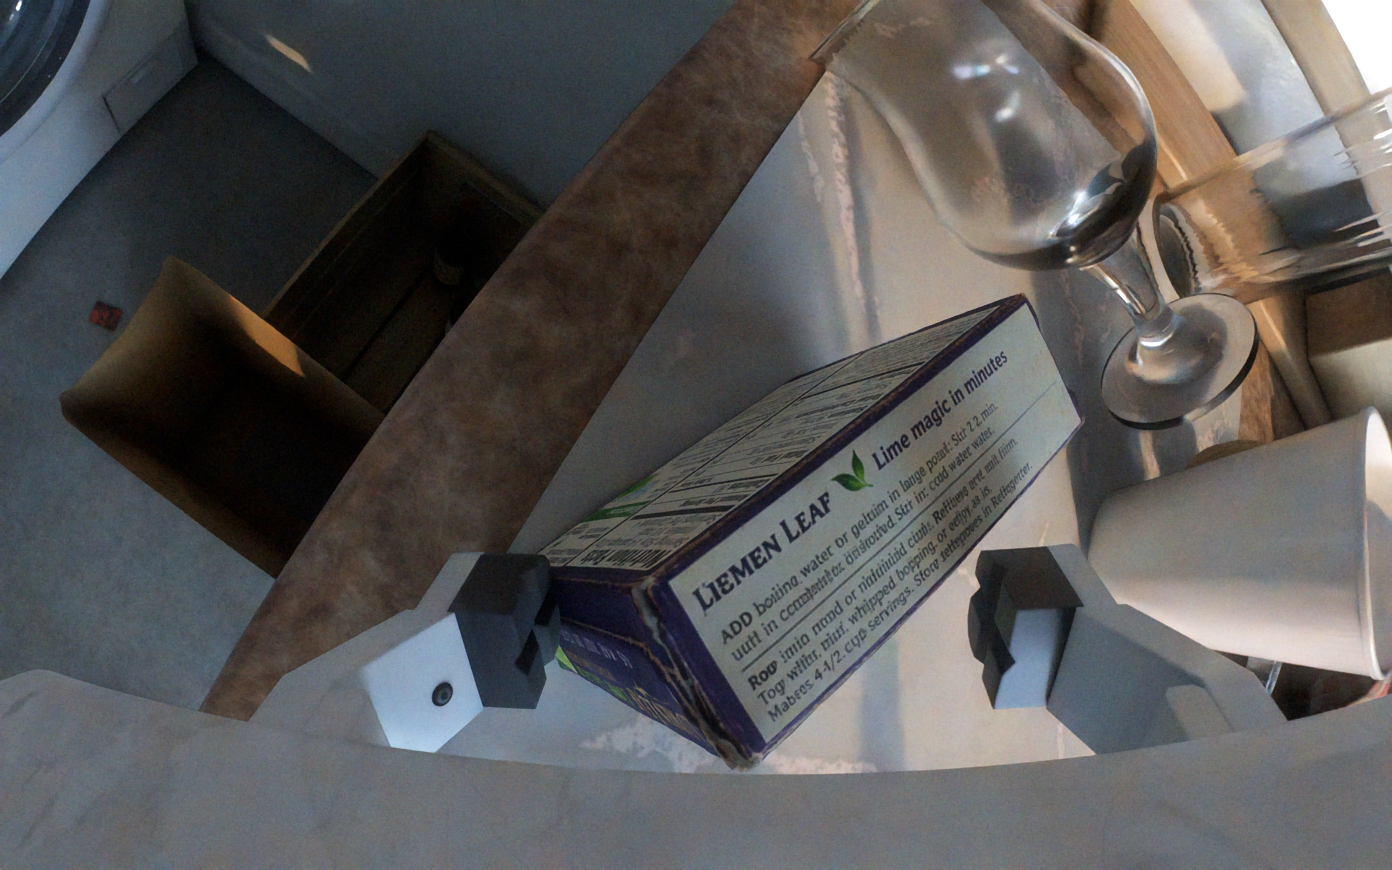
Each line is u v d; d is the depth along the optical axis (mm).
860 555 85
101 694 59
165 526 807
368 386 952
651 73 600
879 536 87
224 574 835
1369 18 229
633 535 97
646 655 75
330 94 880
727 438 133
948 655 183
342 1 687
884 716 171
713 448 132
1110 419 235
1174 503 186
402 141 906
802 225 182
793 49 194
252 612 844
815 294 180
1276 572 145
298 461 902
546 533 141
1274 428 327
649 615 72
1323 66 206
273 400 897
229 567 840
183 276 560
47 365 750
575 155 761
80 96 661
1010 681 84
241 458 867
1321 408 350
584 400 150
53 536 729
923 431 92
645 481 143
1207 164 308
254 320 574
